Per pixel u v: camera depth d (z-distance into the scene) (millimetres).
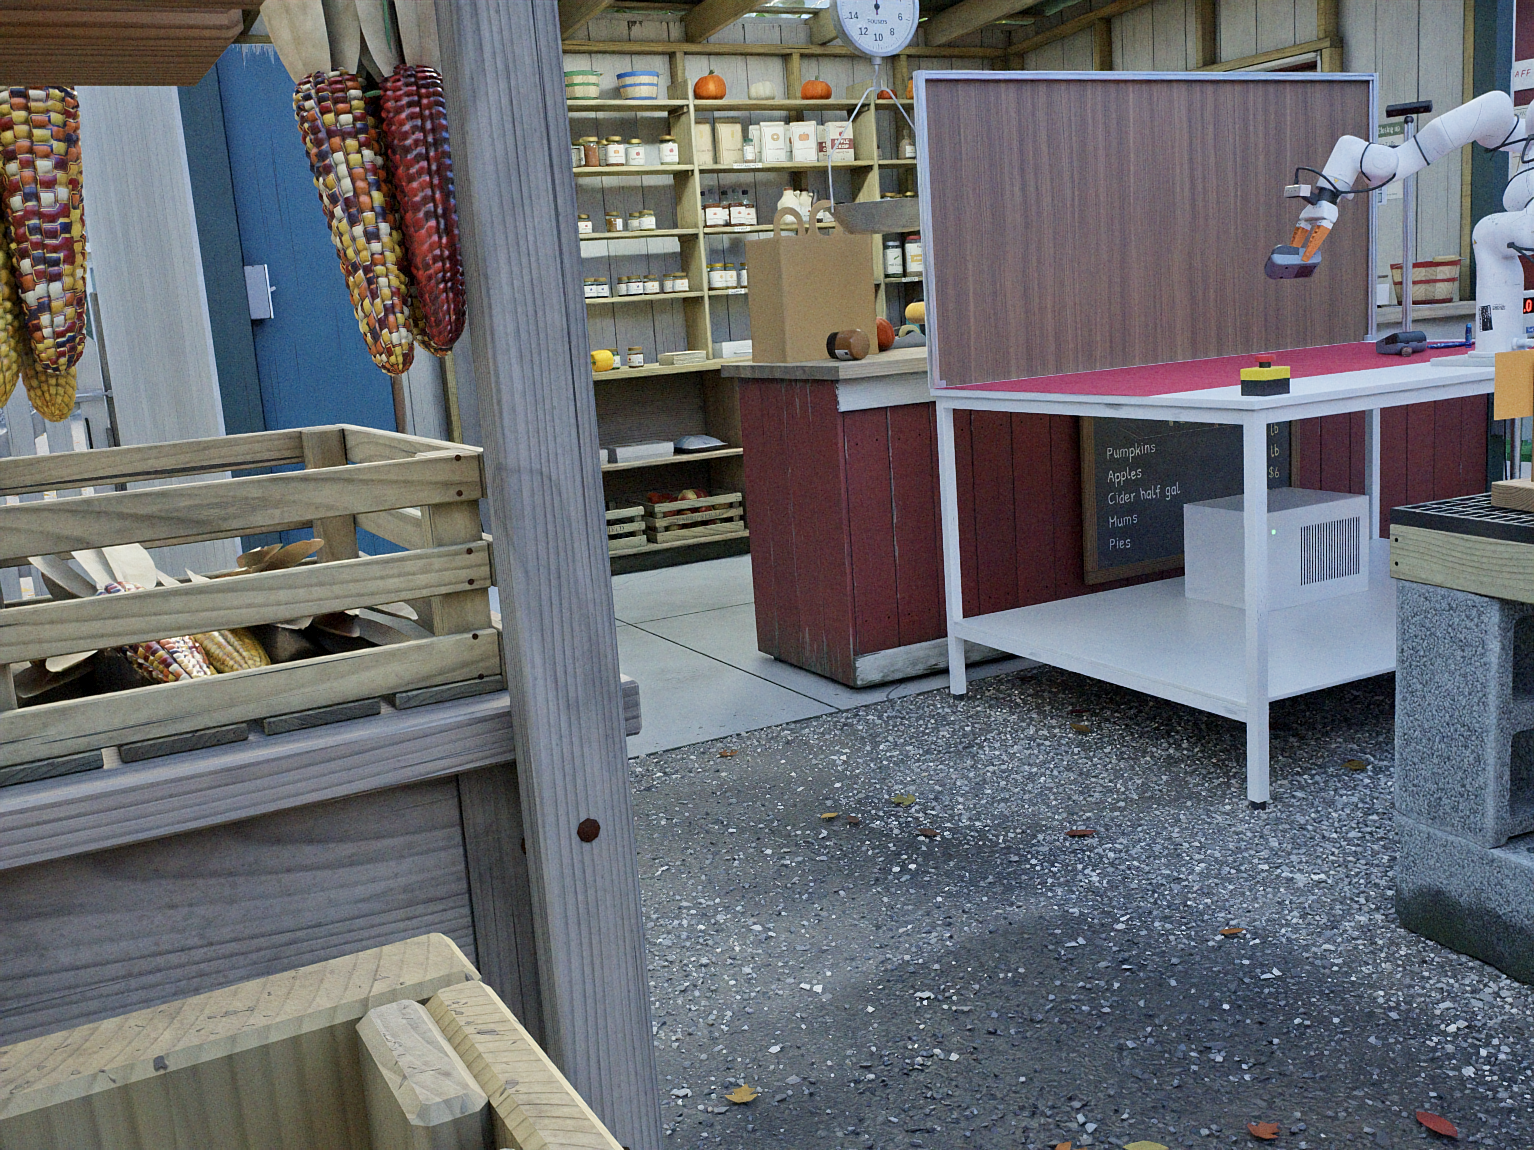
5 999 851
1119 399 3185
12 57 248
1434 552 2264
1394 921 2470
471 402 6299
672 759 3643
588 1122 281
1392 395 3026
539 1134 278
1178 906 2587
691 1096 2085
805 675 4333
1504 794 2240
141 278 4120
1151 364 4169
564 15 6074
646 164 6536
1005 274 3900
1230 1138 1884
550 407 881
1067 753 3469
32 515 826
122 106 3897
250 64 3228
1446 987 2228
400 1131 302
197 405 3463
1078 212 3983
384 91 874
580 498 898
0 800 813
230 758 862
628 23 6415
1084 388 3443
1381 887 2602
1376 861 2715
